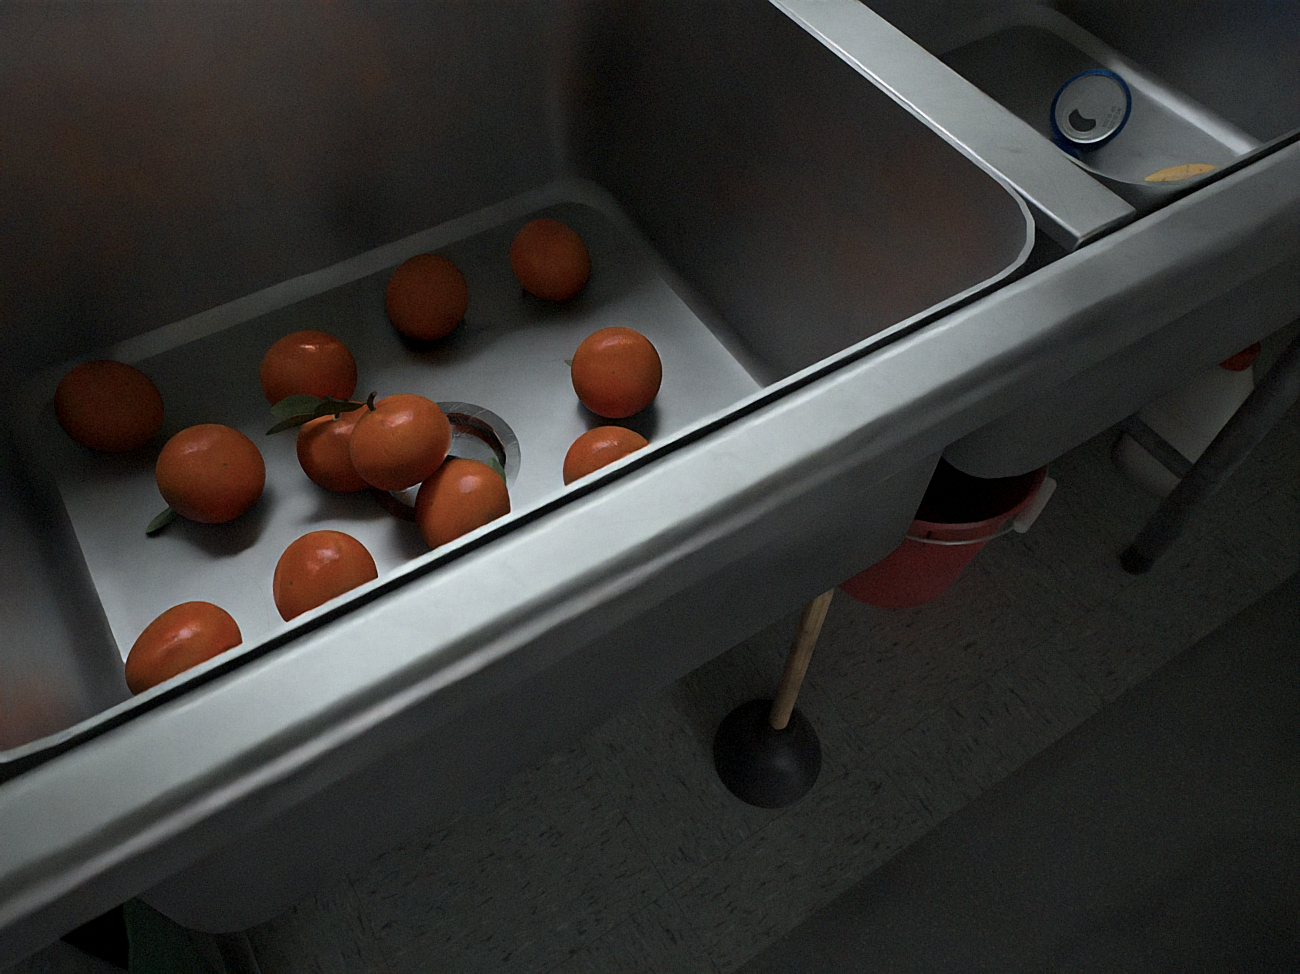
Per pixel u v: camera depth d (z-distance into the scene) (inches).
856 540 24.11
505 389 30.69
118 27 24.56
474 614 14.04
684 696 51.22
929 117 21.01
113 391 27.38
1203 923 45.46
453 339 31.83
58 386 27.44
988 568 56.08
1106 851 47.15
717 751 48.58
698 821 47.59
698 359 31.57
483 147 32.88
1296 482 60.06
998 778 49.17
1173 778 49.26
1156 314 18.84
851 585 53.73
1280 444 61.70
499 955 44.06
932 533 45.68
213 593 26.38
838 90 22.79
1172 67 39.39
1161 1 38.67
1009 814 48.01
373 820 20.16
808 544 22.54
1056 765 49.50
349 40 27.88
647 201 33.37
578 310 32.70
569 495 15.42
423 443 25.06
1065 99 34.03
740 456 15.76
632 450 26.23
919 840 47.33
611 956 44.14
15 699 18.49
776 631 53.48
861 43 22.53
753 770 46.66
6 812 12.35
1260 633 53.98
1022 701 51.53
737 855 46.74
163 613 23.86
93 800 12.45
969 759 49.68
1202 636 53.96
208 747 12.86
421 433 25.05
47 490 27.60
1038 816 48.00
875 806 48.22
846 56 22.29
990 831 47.53
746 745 46.64
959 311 17.87
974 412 17.33
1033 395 18.34
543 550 14.67
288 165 29.55
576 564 14.55
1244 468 60.57
